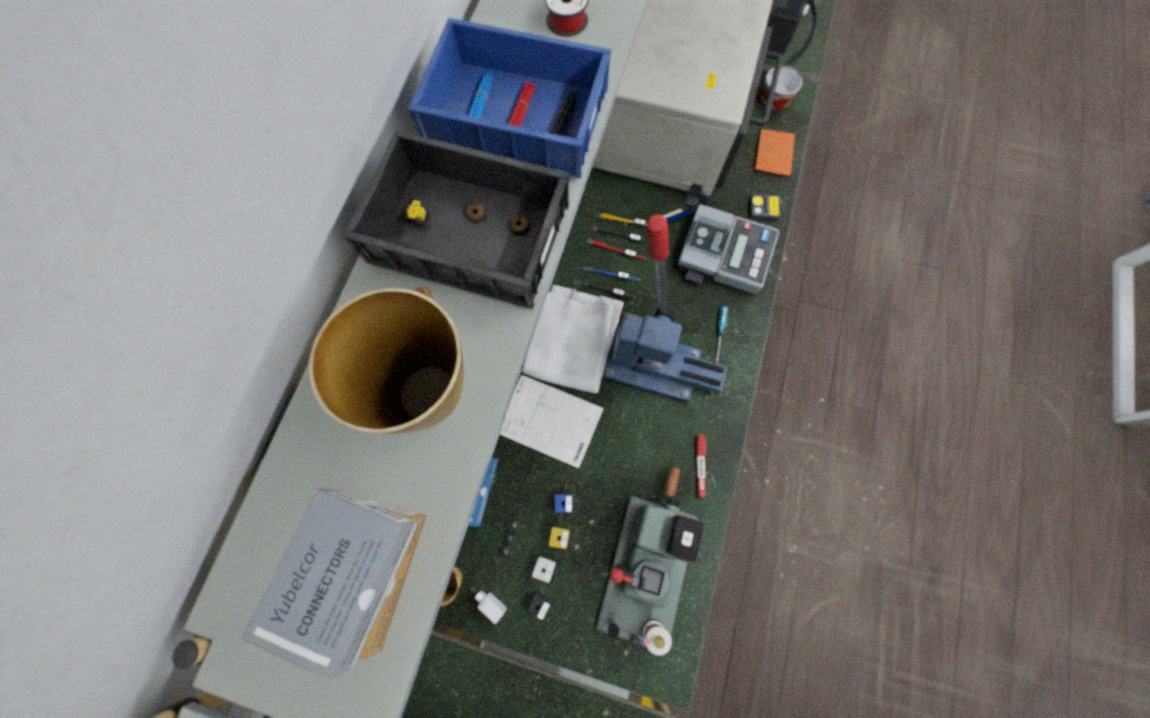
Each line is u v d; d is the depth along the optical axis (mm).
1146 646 1686
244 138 504
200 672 548
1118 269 2055
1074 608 1722
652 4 1144
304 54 549
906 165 2238
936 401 1933
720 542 1067
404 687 541
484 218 695
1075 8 2482
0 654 415
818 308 2050
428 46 786
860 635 1708
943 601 1734
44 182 354
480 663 1009
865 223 2158
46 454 406
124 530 497
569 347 1185
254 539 587
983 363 1973
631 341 991
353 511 498
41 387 389
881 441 1893
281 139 551
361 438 619
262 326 604
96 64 364
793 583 1757
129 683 560
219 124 473
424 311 533
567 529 1079
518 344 651
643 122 1122
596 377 1159
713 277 1224
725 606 1740
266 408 654
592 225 1290
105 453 455
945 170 2228
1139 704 1638
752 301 1223
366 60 652
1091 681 1659
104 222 399
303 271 649
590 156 732
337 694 540
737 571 1771
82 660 493
